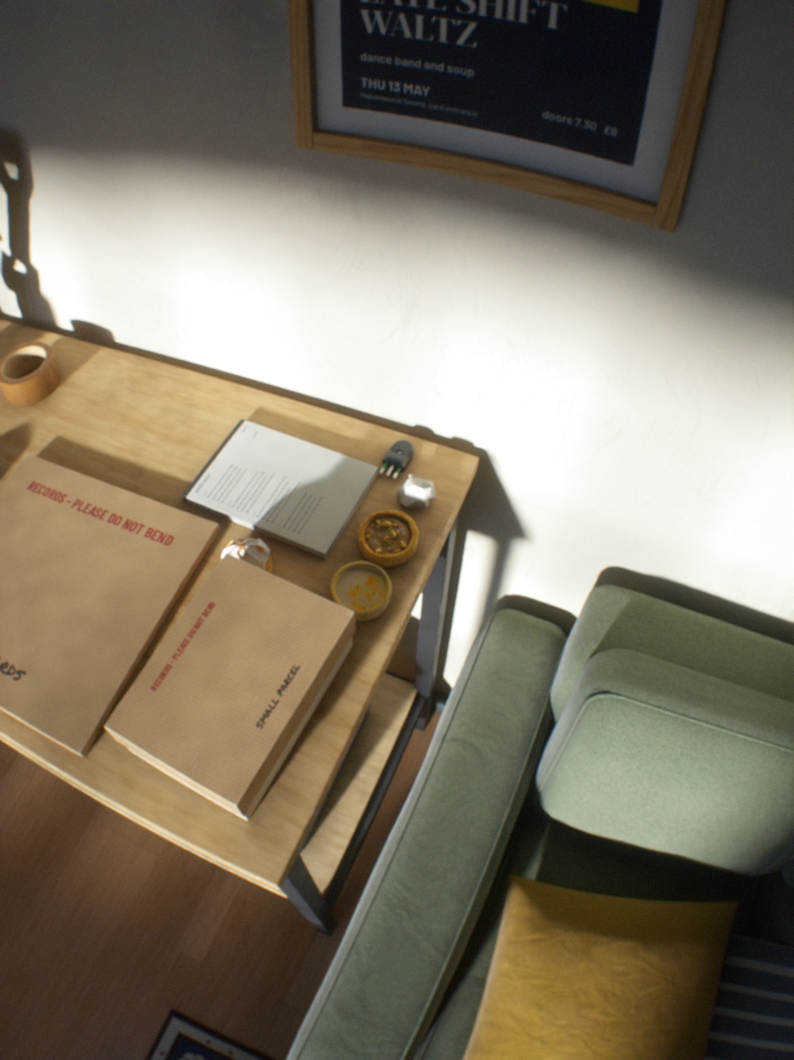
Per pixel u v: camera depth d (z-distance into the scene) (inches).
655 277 27.97
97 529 35.71
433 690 65.60
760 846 37.41
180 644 29.39
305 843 52.44
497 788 40.43
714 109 21.42
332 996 33.51
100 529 35.71
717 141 22.32
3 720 29.99
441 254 31.56
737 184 23.24
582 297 30.29
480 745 41.99
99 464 38.98
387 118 26.69
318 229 33.03
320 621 30.12
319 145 28.32
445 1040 37.14
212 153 31.57
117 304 42.71
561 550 43.82
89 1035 48.36
